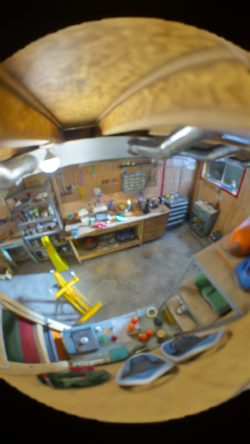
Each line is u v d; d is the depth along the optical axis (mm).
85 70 175
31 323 625
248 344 102
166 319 1294
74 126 1412
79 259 2549
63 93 314
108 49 83
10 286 1795
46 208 2306
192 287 877
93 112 811
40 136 408
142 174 2540
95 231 2302
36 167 826
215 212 2777
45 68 88
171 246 3072
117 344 838
